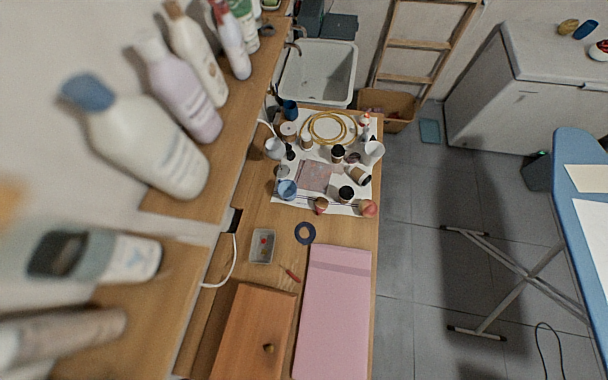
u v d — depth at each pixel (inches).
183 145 16.80
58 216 14.00
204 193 20.12
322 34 60.48
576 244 33.41
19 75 11.38
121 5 15.80
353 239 35.71
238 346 25.86
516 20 64.31
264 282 33.30
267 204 38.61
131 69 17.27
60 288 14.74
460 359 56.71
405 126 82.09
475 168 79.99
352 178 40.34
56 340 11.60
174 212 19.41
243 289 28.43
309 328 29.99
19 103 11.54
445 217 72.57
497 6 62.17
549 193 75.27
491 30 67.71
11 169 11.62
